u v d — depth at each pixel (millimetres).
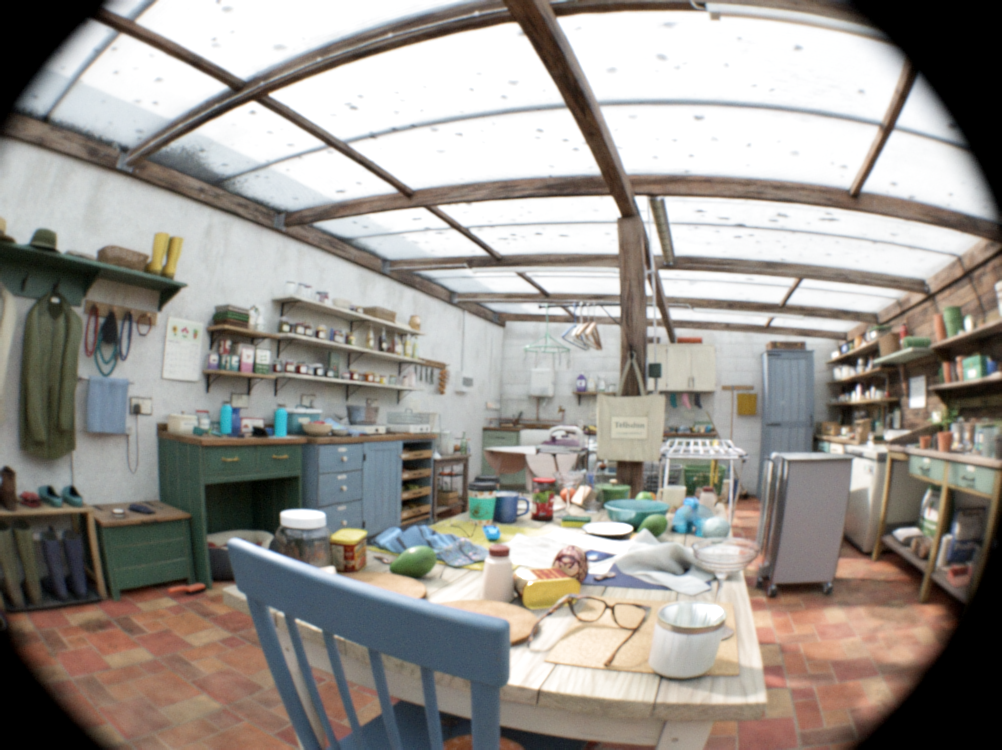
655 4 939
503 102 1801
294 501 3000
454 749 676
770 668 1461
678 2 903
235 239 3023
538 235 3534
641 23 1152
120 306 2224
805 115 1391
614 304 2345
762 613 2068
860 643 1419
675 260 3430
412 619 423
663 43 1233
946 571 1498
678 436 5787
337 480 3244
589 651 605
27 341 1579
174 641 1546
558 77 1231
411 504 4328
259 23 1195
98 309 2043
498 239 3724
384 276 4694
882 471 2657
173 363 2607
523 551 1158
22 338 1641
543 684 518
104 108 1528
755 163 1913
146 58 1240
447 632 405
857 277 2917
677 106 1616
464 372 6088
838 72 1041
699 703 426
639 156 2120
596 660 574
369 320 4185
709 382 5919
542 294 5433
